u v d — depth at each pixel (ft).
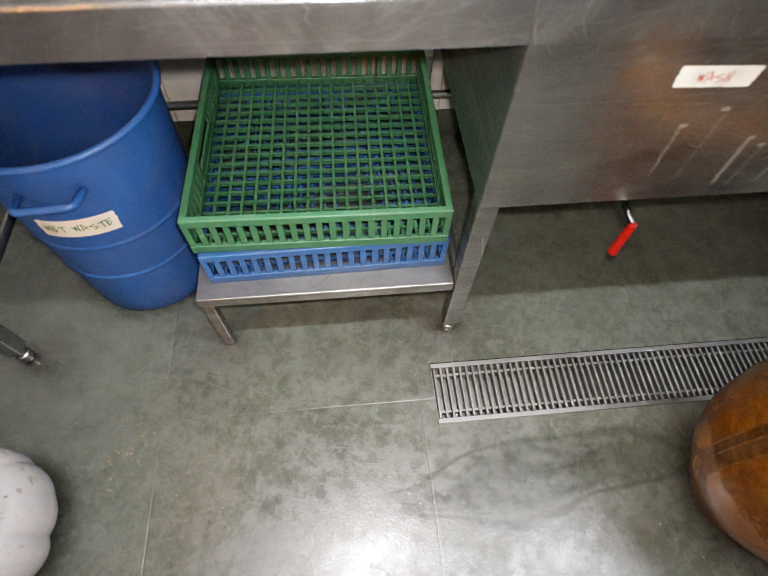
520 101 2.015
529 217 4.774
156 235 3.470
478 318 4.202
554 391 3.901
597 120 2.143
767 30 1.812
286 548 3.292
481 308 4.252
